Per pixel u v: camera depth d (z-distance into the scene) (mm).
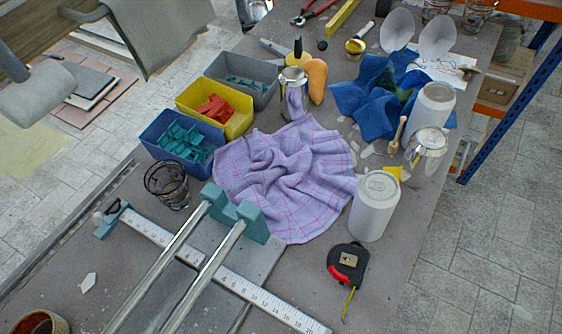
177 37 630
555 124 1711
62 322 554
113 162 1806
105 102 2050
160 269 503
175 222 677
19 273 643
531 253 1367
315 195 653
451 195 1539
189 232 533
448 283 1329
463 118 765
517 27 1180
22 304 609
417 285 1334
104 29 2522
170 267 588
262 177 665
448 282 1331
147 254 644
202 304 549
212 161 712
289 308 524
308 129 738
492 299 1284
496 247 1392
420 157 592
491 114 1218
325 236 635
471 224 1455
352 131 770
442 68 859
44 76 476
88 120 1975
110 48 2281
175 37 625
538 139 1669
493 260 1364
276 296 538
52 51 2391
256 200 641
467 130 1432
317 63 808
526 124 1726
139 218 634
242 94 763
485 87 1176
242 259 596
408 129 679
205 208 552
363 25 986
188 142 748
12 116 455
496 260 1363
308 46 952
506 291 1296
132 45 558
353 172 686
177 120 743
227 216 583
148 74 614
